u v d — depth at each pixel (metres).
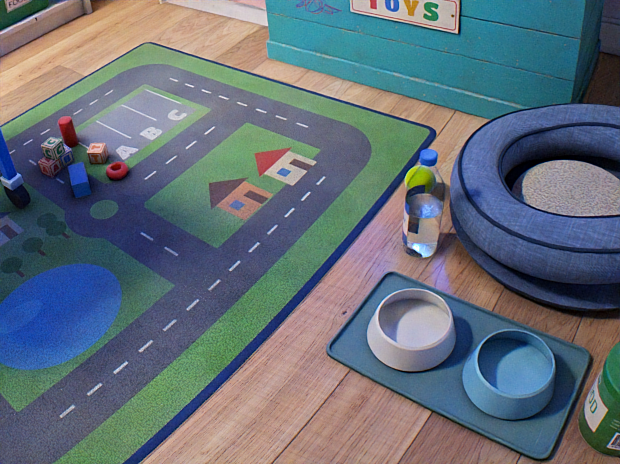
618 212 0.877
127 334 0.999
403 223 1.030
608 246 0.740
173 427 0.813
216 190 1.323
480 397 0.711
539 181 1.008
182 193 1.336
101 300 1.084
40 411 0.869
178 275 1.111
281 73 1.737
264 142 1.450
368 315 0.931
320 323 0.945
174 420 0.823
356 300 0.971
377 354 0.846
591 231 0.770
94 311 1.061
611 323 0.761
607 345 0.729
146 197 1.345
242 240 1.166
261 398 0.835
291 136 1.449
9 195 1.384
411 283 0.969
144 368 0.925
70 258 1.203
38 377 0.935
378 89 1.559
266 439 0.766
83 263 1.184
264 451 0.748
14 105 1.850
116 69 1.940
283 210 1.220
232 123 1.550
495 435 0.666
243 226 1.202
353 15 1.541
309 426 0.770
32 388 0.914
